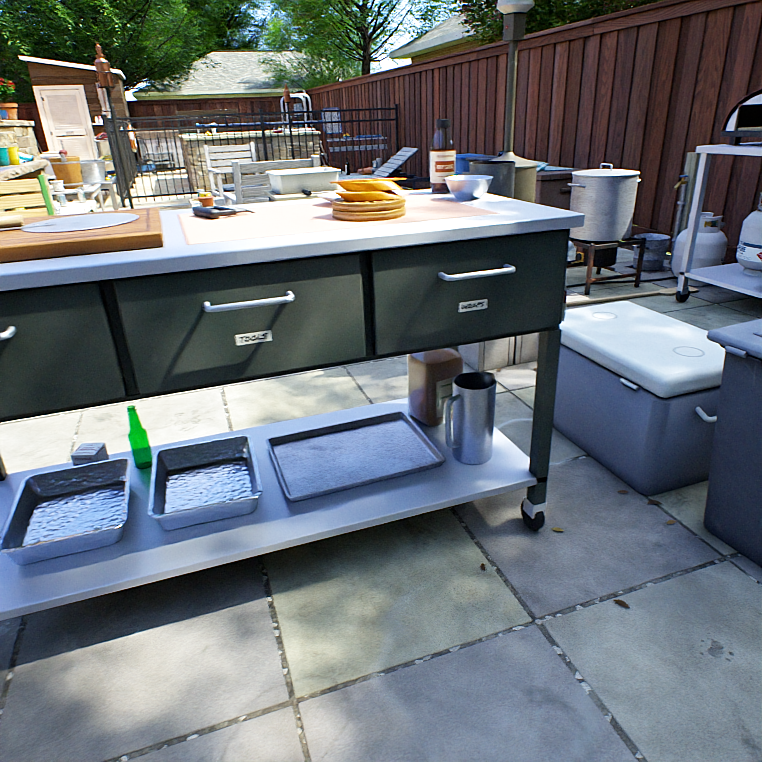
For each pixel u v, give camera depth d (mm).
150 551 1379
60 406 1092
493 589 1490
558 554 1599
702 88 4294
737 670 1251
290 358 1209
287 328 1182
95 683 1282
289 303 1163
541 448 1561
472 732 1148
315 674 1281
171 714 1208
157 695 1249
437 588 1501
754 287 3145
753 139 3970
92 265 1009
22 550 1320
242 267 1106
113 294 1065
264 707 1215
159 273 1051
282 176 3180
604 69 5166
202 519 1454
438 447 1761
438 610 1434
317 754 1120
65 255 1070
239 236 1198
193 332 1122
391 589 1503
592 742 1121
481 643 1340
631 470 1843
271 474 1660
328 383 2690
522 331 1379
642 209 5023
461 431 1635
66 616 1461
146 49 17963
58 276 997
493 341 2702
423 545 1652
